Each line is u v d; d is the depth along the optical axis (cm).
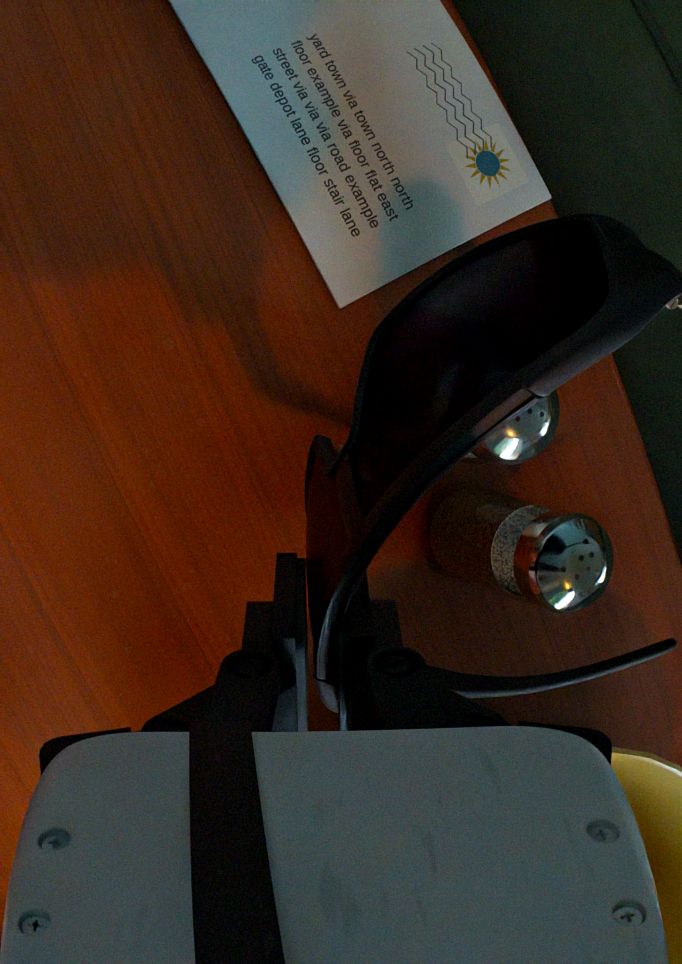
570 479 36.7
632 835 11.7
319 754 13.7
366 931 9.8
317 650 19.0
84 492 30.4
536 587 27.3
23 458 29.5
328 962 9.3
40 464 29.8
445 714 16.6
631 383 48.2
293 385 32.5
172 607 31.7
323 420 33.0
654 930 9.8
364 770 13.2
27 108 28.2
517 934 9.7
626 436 37.5
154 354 30.8
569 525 27.3
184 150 30.4
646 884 10.7
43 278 29.2
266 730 15.5
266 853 10.9
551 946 9.5
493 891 10.5
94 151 29.3
